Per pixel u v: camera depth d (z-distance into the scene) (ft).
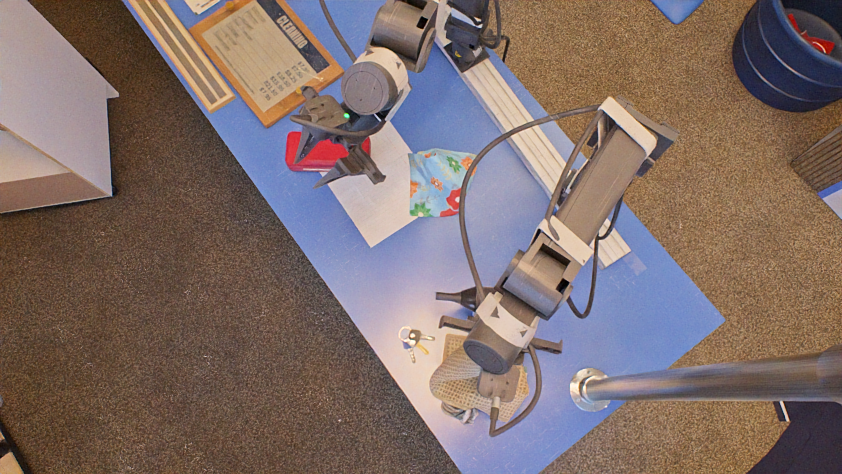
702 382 2.115
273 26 4.239
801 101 7.106
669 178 7.255
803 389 1.577
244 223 7.098
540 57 7.629
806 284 6.958
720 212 7.157
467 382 3.580
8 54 5.321
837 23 7.605
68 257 6.992
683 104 7.484
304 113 2.480
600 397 3.381
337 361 6.726
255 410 6.599
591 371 3.732
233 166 7.265
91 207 7.135
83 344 6.759
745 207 7.173
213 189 7.195
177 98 7.471
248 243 7.041
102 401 6.615
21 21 5.614
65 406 6.602
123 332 6.792
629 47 7.667
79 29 7.687
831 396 1.468
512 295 2.373
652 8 7.800
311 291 6.911
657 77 7.570
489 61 4.138
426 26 2.467
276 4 4.280
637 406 6.628
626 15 7.775
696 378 2.163
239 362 6.719
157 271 6.958
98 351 6.742
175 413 6.588
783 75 6.837
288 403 6.618
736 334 6.819
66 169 6.044
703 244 7.064
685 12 7.667
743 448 6.532
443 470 6.462
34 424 6.557
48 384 6.656
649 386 2.601
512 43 7.674
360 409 6.606
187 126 7.384
